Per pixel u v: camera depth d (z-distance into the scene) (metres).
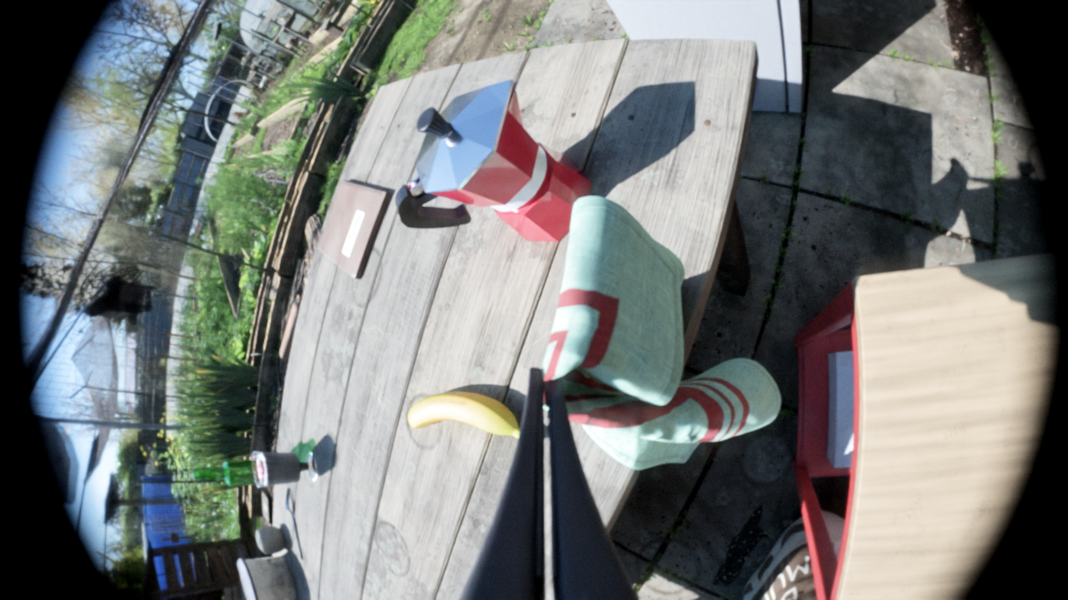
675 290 0.181
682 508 0.923
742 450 0.866
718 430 0.189
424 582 0.393
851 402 0.552
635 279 0.153
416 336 0.465
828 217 0.830
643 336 0.144
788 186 0.911
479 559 0.063
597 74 0.380
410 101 0.607
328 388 0.589
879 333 0.216
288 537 0.666
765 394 0.218
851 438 0.537
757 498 0.809
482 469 0.372
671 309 0.169
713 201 0.289
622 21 0.782
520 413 0.359
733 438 0.888
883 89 0.733
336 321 0.602
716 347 0.966
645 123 0.337
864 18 0.758
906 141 0.693
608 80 0.370
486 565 0.061
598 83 0.377
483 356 0.397
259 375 2.669
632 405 0.155
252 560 0.617
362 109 2.669
